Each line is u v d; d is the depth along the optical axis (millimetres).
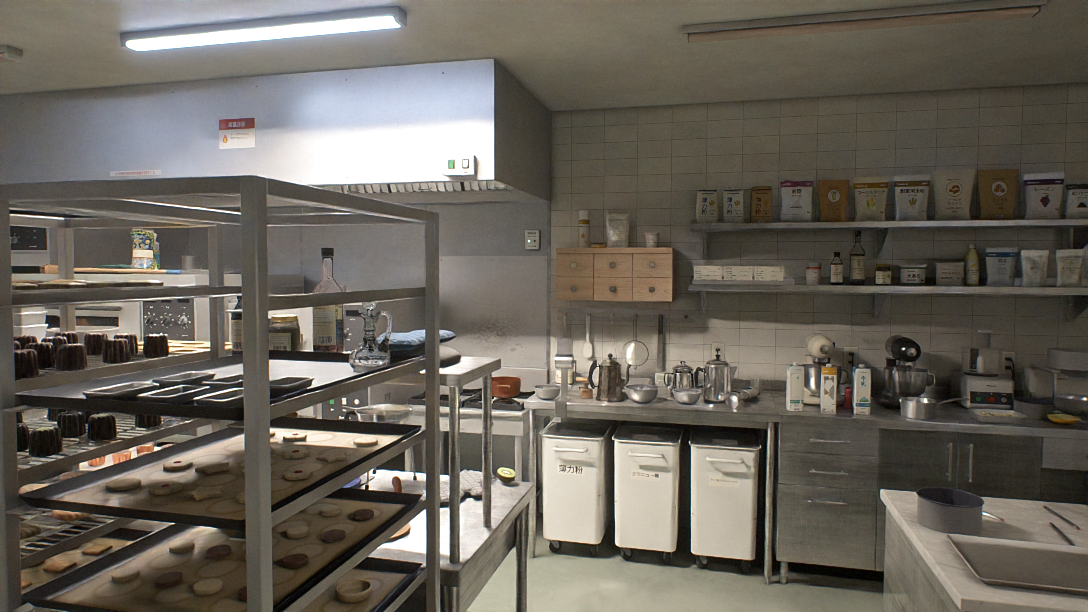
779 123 3908
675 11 2581
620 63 3234
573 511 3652
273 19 2667
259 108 3471
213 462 1291
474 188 4225
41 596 1081
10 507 1050
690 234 4057
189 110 3573
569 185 4223
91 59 3205
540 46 2992
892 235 3789
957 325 3730
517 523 2191
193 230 4909
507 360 4369
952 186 3576
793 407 3372
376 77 3305
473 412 3804
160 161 3632
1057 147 3578
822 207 3736
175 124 3598
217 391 1183
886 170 3782
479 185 4220
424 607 1701
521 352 4344
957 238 3711
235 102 3503
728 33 2689
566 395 3631
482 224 4372
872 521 3239
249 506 932
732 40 2904
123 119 3678
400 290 1379
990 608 1444
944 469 3153
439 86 3228
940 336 3753
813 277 3743
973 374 3458
